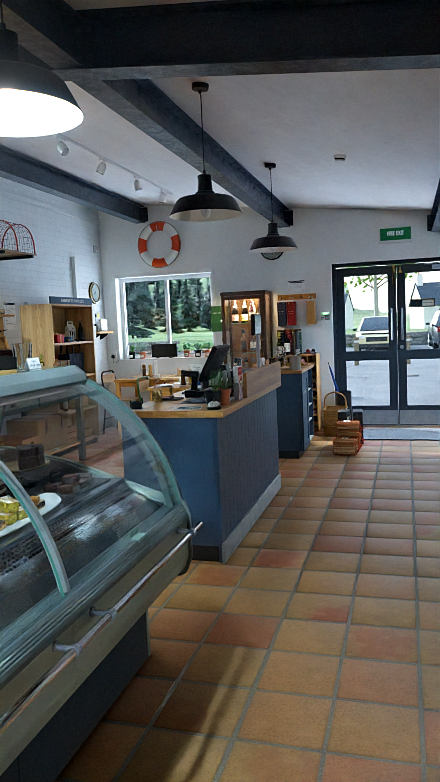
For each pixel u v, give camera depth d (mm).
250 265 8556
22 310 7174
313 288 8361
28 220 7383
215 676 2570
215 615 3111
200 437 3746
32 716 1522
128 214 8520
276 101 4100
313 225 8279
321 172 6107
